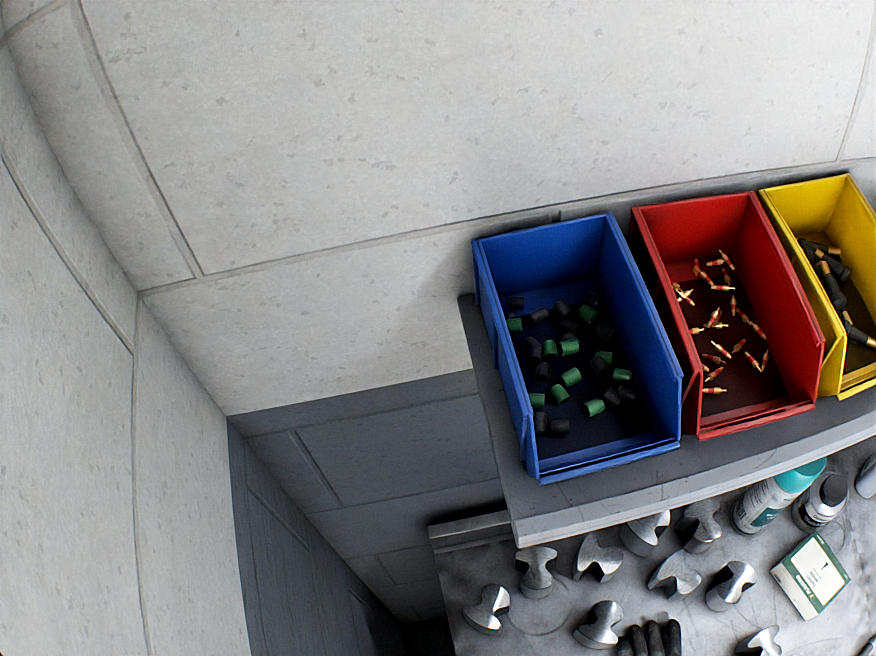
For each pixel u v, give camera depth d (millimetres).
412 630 1717
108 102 343
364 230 476
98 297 406
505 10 351
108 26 302
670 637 863
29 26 278
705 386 490
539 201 484
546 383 504
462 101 399
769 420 438
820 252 529
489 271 473
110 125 356
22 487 262
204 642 430
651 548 911
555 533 440
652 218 503
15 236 301
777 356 492
